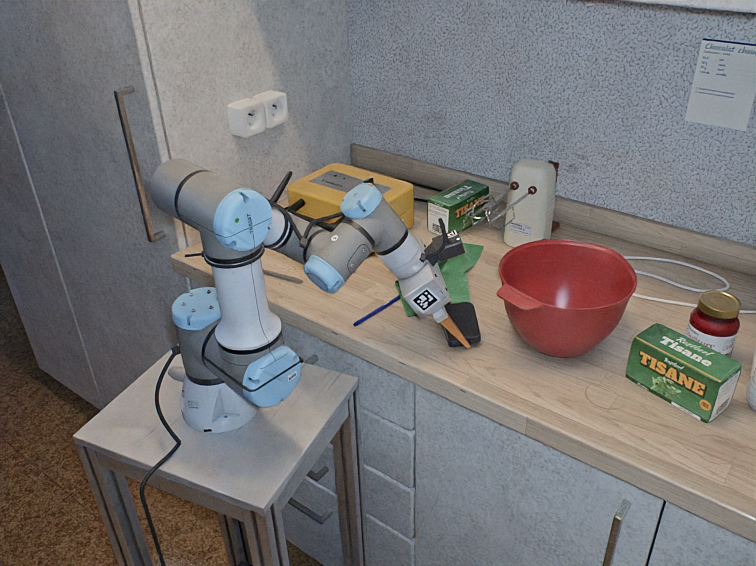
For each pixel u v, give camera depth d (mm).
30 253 1985
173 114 1337
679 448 943
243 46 1423
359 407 1218
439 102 1594
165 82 1301
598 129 1388
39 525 1962
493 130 1539
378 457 1345
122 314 1782
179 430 1088
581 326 1031
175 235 1446
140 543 1238
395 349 1146
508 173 1564
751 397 991
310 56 1588
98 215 1620
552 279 1207
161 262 1534
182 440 1070
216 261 850
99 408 2204
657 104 1296
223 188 820
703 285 1288
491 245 1437
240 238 819
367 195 995
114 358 1945
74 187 1633
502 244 1440
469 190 1487
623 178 1402
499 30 1425
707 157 1283
